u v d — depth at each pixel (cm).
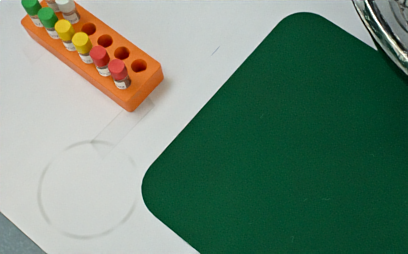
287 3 44.7
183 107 41.4
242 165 39.2
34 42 43.8
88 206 38.6
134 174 39.4
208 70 42.5
